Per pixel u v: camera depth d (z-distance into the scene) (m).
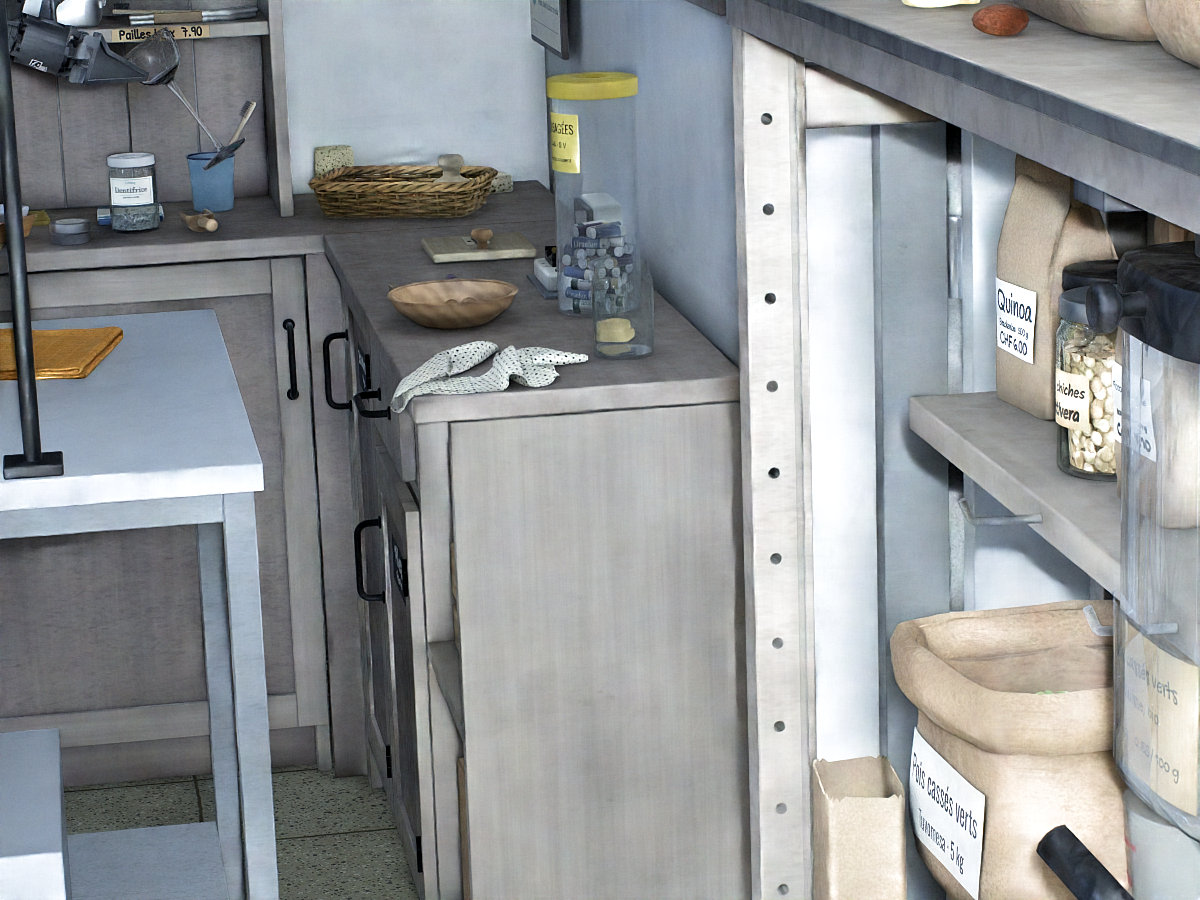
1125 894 1.466
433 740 4.039
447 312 3.900
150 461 3.138
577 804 3.695
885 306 3.403
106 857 3.960
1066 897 2.015
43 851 3.360
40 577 4.764
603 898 3.728
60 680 4.807
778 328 2.183
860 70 1.806
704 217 3.908
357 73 5.078
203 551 3.959
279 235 4.687
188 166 5.030
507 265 4.371
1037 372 2.112
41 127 4.974
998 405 2.167
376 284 4.262
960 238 3.381
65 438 3.251
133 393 3.456
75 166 4.998
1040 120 1.476
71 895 3.777
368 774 4.874
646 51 4.217
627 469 3.610
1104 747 1.997
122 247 4.636
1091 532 1.835
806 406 2.200
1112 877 1.474
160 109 5.001
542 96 5.141
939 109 1.647
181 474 3.103
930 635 2.190
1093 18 1.649
